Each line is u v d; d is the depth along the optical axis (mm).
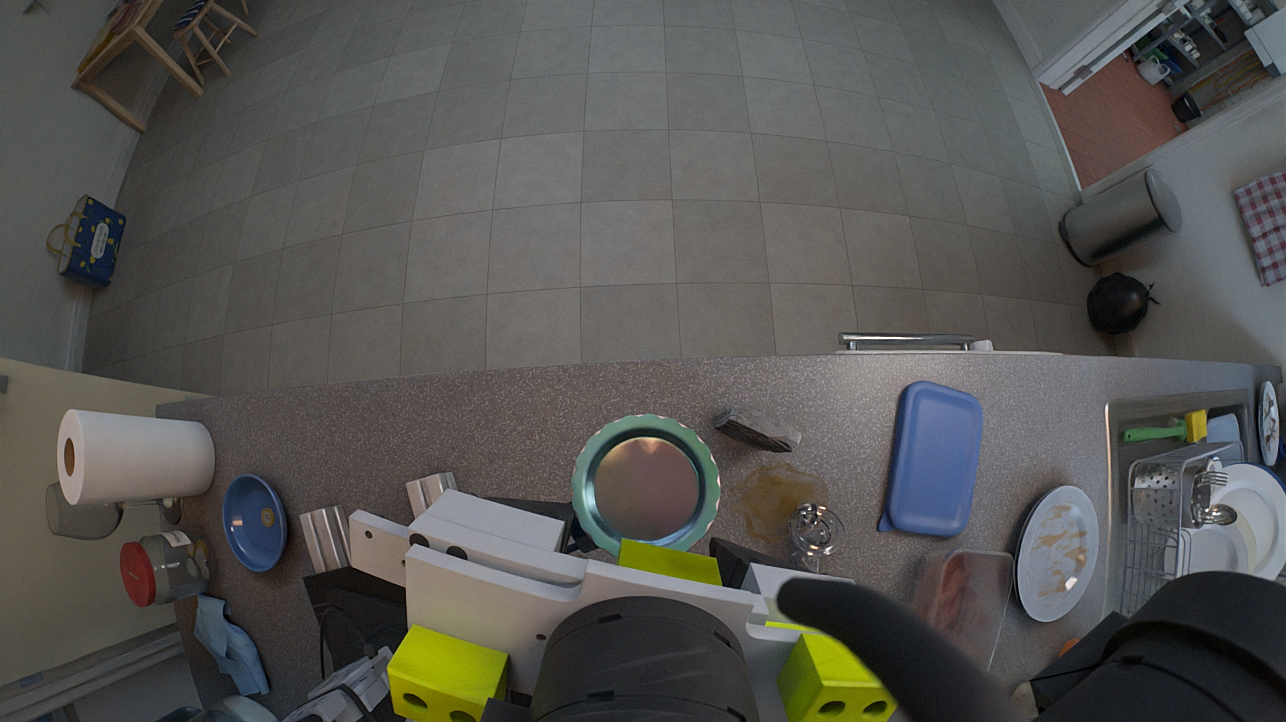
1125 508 593
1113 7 1112
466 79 1369
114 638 471
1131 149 1991
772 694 125
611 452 207
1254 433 735
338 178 1272
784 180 1515
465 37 1378
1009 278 1645
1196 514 438
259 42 1196
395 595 384
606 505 201
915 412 518
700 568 125
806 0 1627
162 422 308
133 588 239
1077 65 1608
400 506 435
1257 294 914
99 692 359
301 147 1245
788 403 505
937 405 524
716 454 490
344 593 367
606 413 476
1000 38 1844
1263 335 912
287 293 1220
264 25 1199
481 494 450
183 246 1118
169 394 868
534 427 464
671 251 1435
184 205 1118
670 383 488
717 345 1435
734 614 115
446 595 107
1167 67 2143
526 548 125
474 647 110
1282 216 676
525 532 134
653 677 84
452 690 93
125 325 1025
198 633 356
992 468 542
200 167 1137
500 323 1340
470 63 1375
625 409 479
